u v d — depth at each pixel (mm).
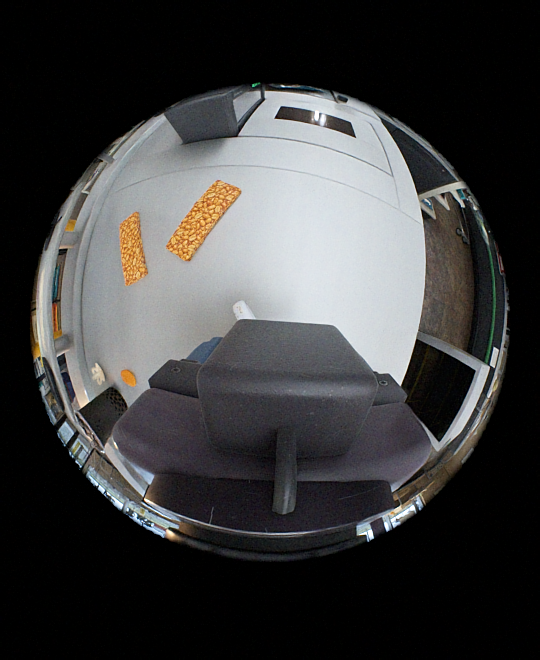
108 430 184
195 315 252
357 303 253
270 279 246
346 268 244
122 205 210
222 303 250
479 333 949
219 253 238
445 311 1139
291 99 143
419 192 673
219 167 211
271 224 232
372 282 248
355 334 261
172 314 251
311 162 211
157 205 219
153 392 51
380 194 220
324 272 245
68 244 149
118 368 267
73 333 218
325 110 158
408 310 256
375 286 249
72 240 159
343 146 197
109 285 239
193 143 191
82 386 241
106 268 233
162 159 195
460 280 1082
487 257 565
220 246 237
